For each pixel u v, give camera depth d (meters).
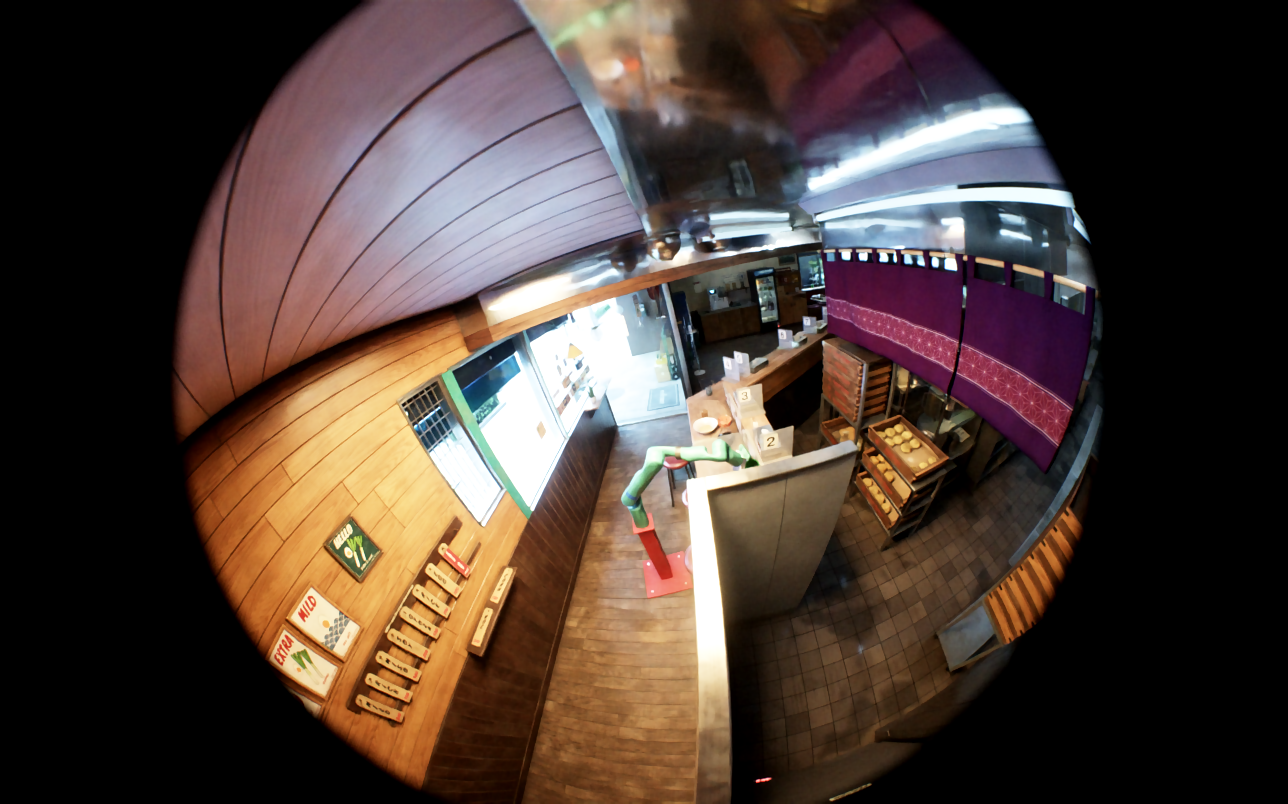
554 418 2.580
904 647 0.561
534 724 0.699
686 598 1.660
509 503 1.591
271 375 0.324
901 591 0.938
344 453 0.628
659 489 2.917
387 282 0.463
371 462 0.749
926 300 0.777
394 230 0.275
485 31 0.056
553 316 1.636
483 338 1.498
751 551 0.896
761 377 2.434
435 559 0.881
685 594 1.696
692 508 0.700
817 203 0.861
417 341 1.139
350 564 0.467
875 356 1.548
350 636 0.276
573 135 0.257
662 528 2.399
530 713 0.758
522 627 1.199
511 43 0.078
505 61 0.095
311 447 0.481
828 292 1.726
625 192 0.570
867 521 1.626
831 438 2.273
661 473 3.160
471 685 0.612
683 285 7.057
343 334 0.597
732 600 1.128
